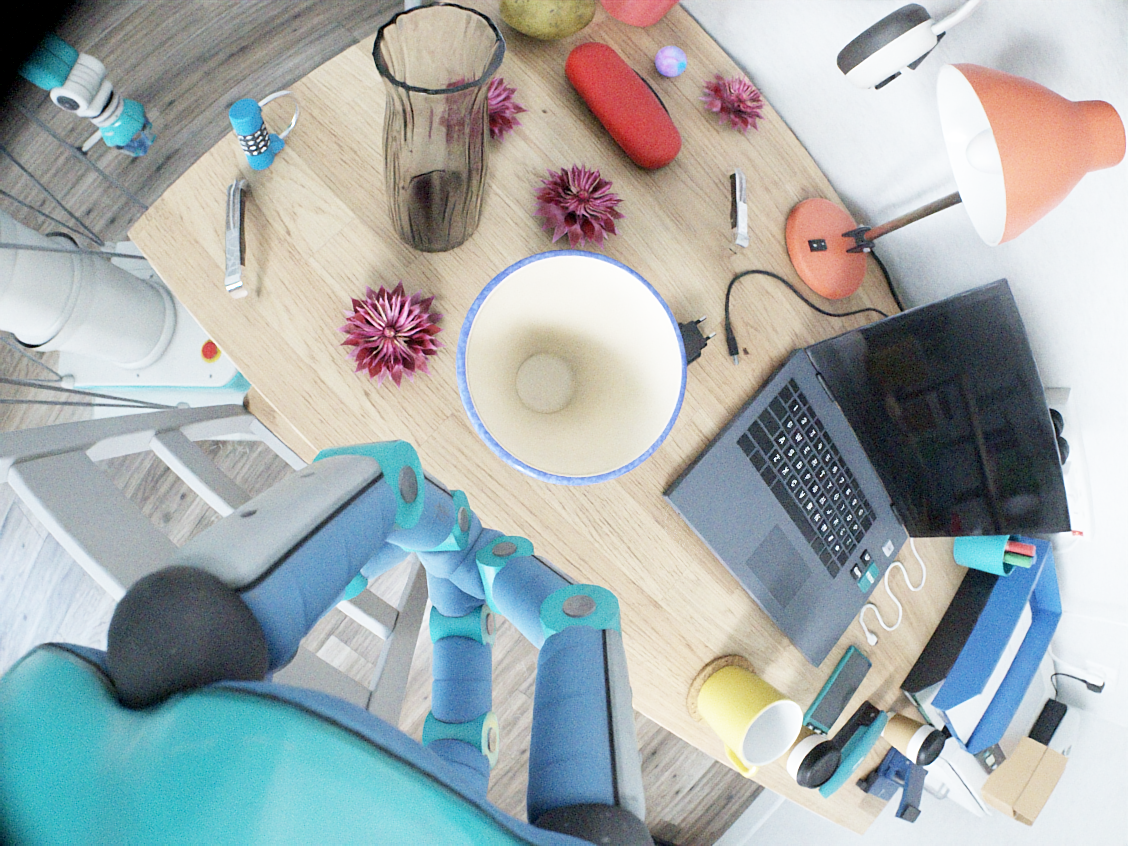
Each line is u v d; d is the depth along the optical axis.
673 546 0.460
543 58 0.356
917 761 0.553
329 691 0.288
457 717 0.092
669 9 0.363
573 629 0.074
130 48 0.509
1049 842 0.758
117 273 0.415
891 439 0.490
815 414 0.496
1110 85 0.191
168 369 0.594
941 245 0.476
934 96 0.333
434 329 0.338
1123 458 0.448
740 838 1.471
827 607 0.535
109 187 0.598
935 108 0.343
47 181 0.492
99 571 0.179
